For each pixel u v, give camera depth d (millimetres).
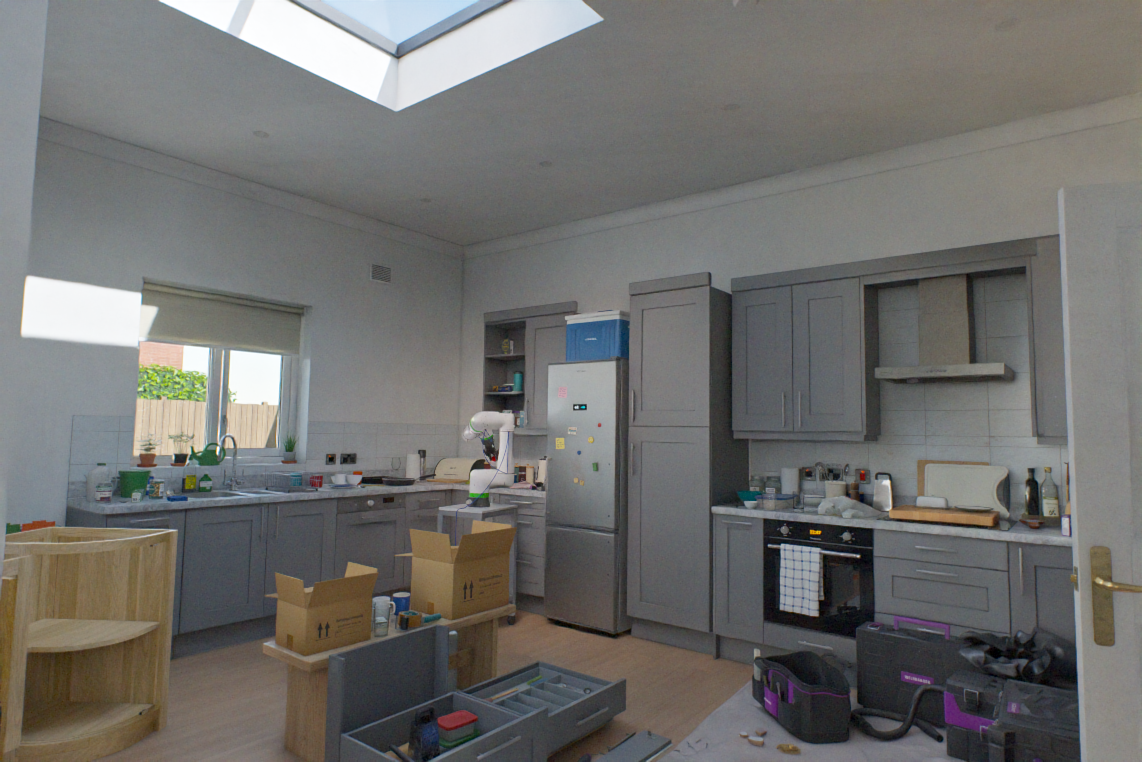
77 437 4035
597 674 3787
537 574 4966
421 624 3088
